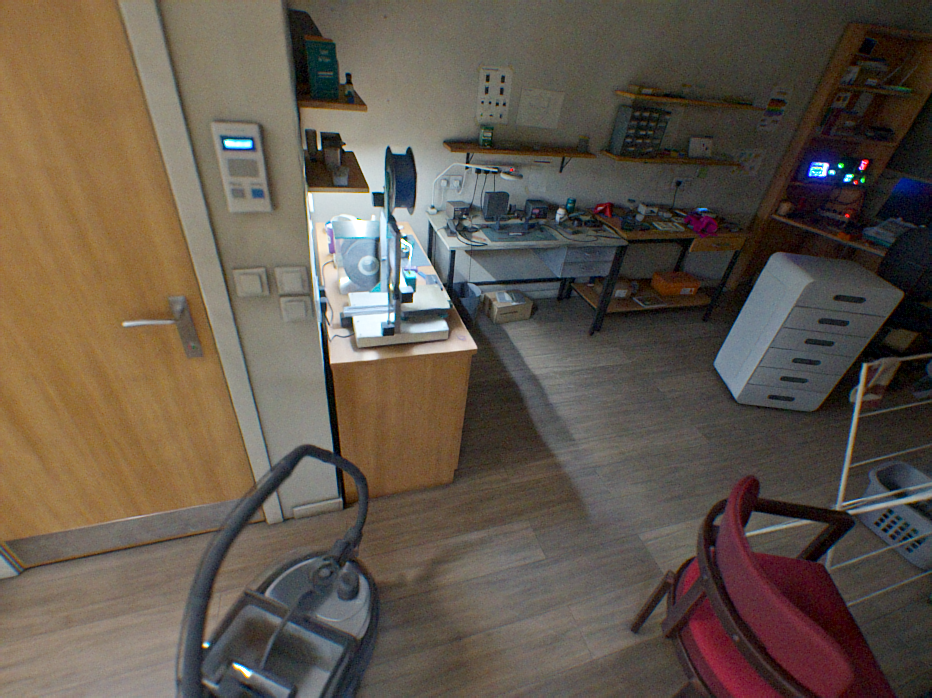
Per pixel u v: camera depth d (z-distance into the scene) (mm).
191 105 959
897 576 1931
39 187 965
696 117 3162
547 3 2471
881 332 3238
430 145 2720
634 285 3679
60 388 1238
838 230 3574
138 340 1226
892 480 2185
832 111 3340
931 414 2932
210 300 1205
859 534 2089
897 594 1862
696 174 3448
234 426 1496
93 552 1633
